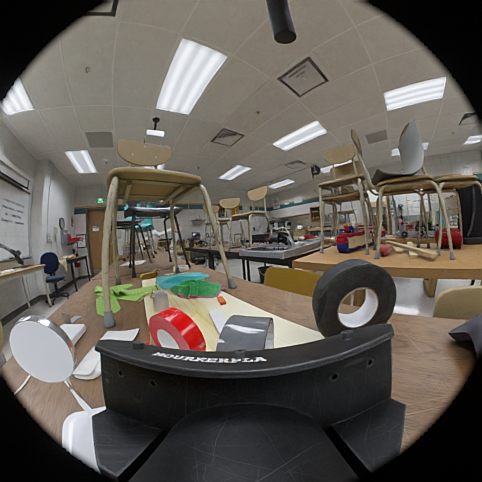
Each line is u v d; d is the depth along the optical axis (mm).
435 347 73
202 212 5741
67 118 998
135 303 406
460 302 88
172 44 692
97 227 3652
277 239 1257
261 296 439
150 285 594
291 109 1868
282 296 420
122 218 4067
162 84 1190
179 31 562
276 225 7081
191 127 2225
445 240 410
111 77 812
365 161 3405
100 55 482
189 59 928
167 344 190
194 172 4259
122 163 2842
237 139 2782
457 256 270
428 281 1083
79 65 442
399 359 100
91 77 670
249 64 1073
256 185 6152
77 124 1211
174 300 438
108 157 2412
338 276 180
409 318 161
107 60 581
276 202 7477
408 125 408
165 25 458
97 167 2613
